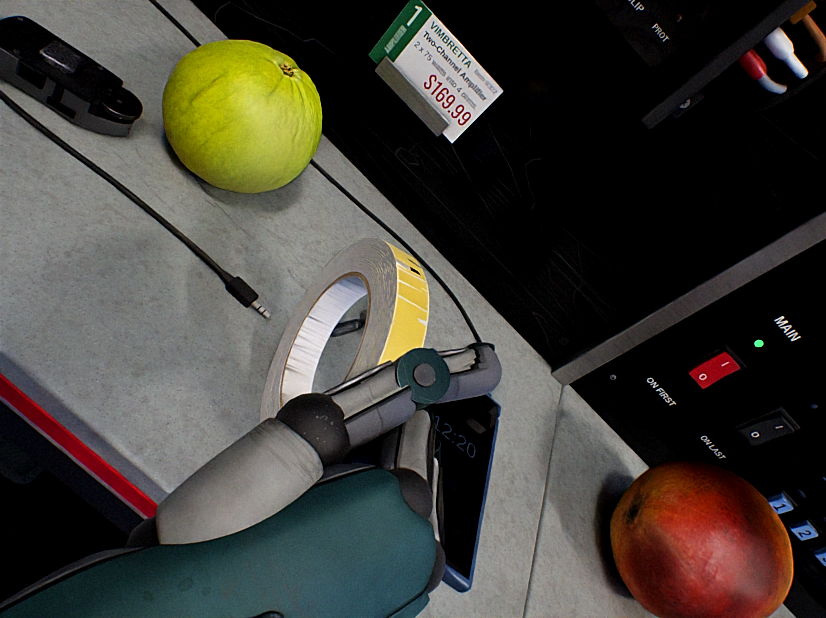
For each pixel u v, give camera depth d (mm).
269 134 331
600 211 458
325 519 128
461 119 442
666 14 331
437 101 441
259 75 325
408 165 492
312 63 473
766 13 317
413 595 141
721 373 486
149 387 272
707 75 340
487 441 404
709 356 484
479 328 502
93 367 259
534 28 406
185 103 321
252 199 395
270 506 129
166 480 253
